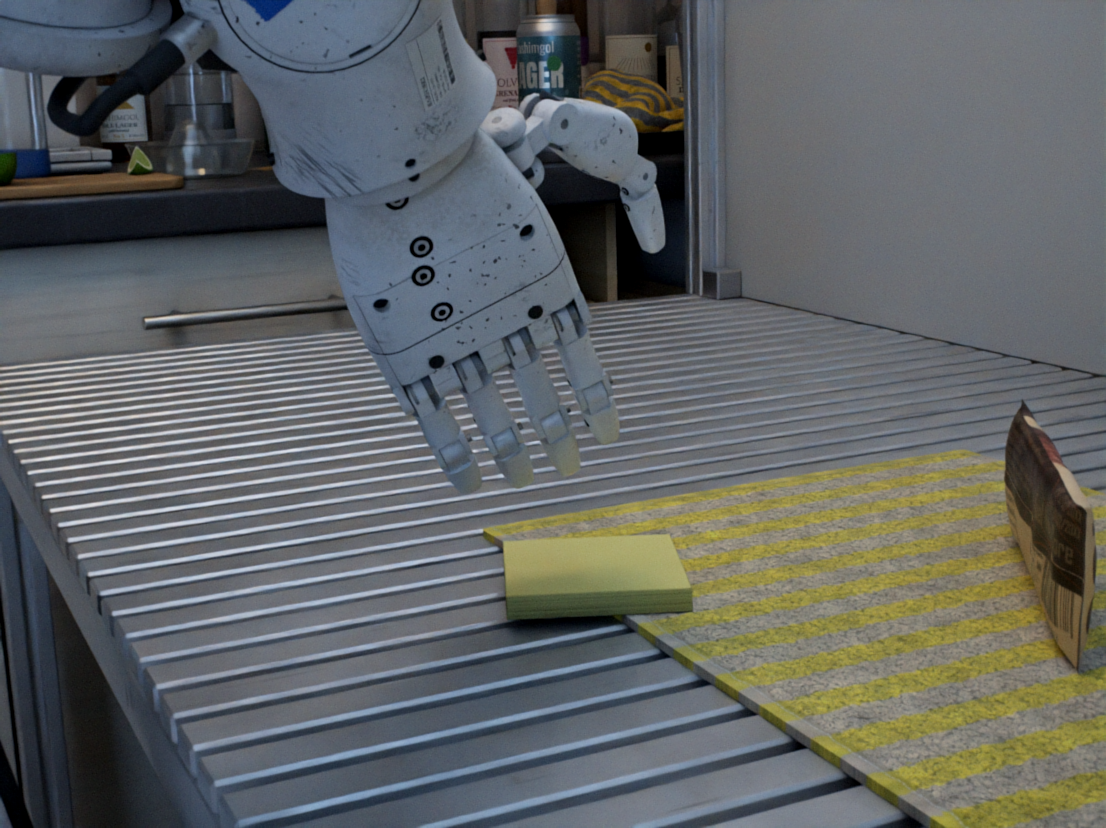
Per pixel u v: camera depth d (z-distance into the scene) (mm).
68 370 1232
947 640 597
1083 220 1091
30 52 417
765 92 1430
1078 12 1072
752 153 1462
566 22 1583
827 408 1018
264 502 834
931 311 1253
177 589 696
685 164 1517
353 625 651
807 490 810
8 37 413
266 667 605
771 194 1441
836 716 531
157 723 587
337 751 525
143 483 884
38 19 419
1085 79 1073
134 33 436
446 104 472
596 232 1638
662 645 605
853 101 1312
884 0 1259
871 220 1309
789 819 469
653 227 601
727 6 1470
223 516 811
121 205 1350
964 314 1217
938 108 1215
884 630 609
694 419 999
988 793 472
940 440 929
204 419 1049
